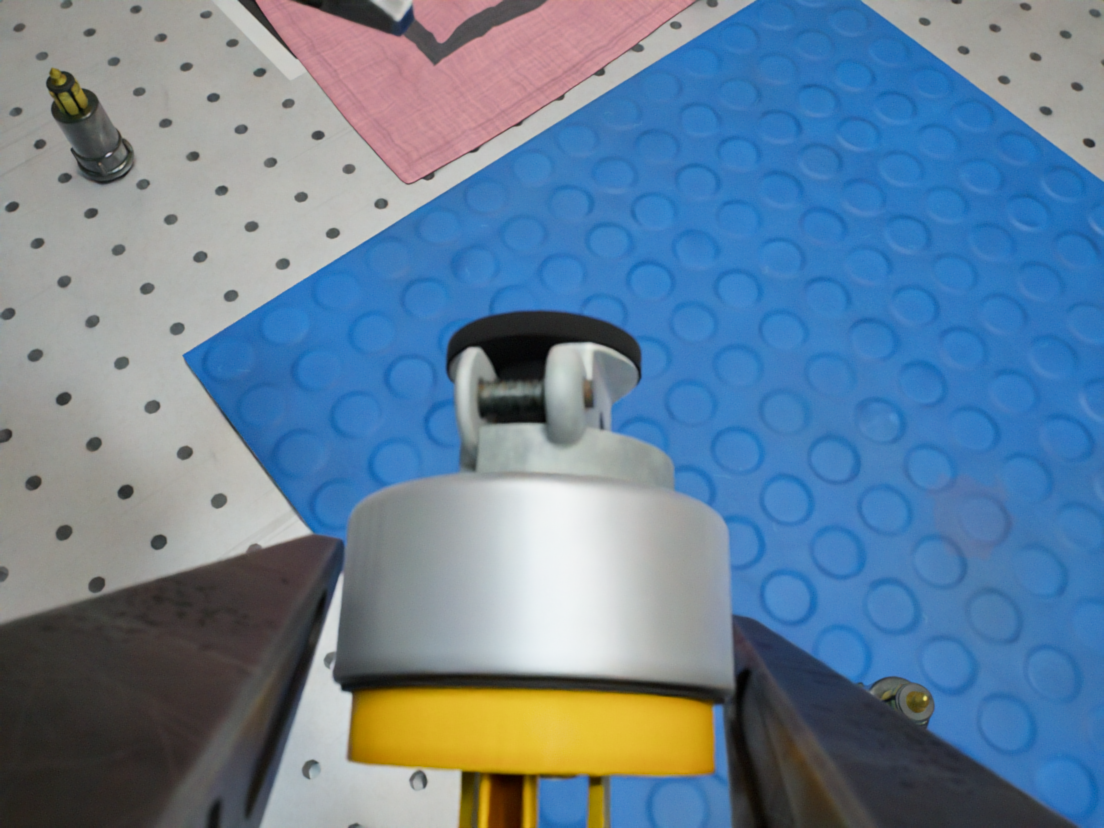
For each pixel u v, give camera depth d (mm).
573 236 393
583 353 93
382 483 343
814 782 71
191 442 353
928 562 333
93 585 332
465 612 75
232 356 365
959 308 381
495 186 404
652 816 295
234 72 437
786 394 362
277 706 78
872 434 355
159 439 353
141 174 409
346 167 415
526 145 415
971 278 388
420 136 420
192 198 404
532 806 78
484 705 74
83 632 66
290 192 406
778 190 406
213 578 81
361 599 82
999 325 378
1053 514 342
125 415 358
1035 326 378
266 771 75
